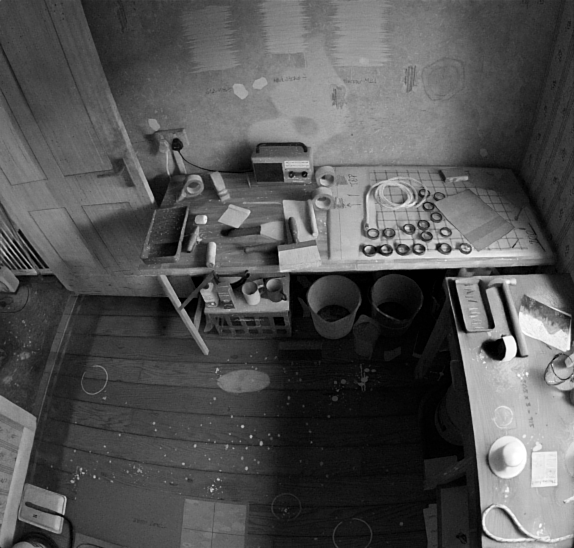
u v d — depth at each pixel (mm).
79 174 1527
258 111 1483
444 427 1527
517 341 1053
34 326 2230
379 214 1454
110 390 1926
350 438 1691
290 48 1261
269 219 1488
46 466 1635
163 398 1886
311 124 1525
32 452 1681
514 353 997
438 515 1220
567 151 1150
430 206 1461
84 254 2000
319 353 1965
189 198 1615
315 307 2084
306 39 1230
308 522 1459
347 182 1587
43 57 1061
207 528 1456
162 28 1182
